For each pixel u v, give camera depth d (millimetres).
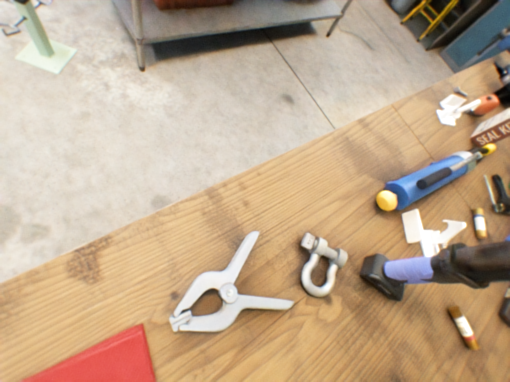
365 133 637
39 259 1020
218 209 436
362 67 2310
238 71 1774
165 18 1426
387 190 554
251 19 1675
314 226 486
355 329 436
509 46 1074
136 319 339
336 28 2415
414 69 2626
